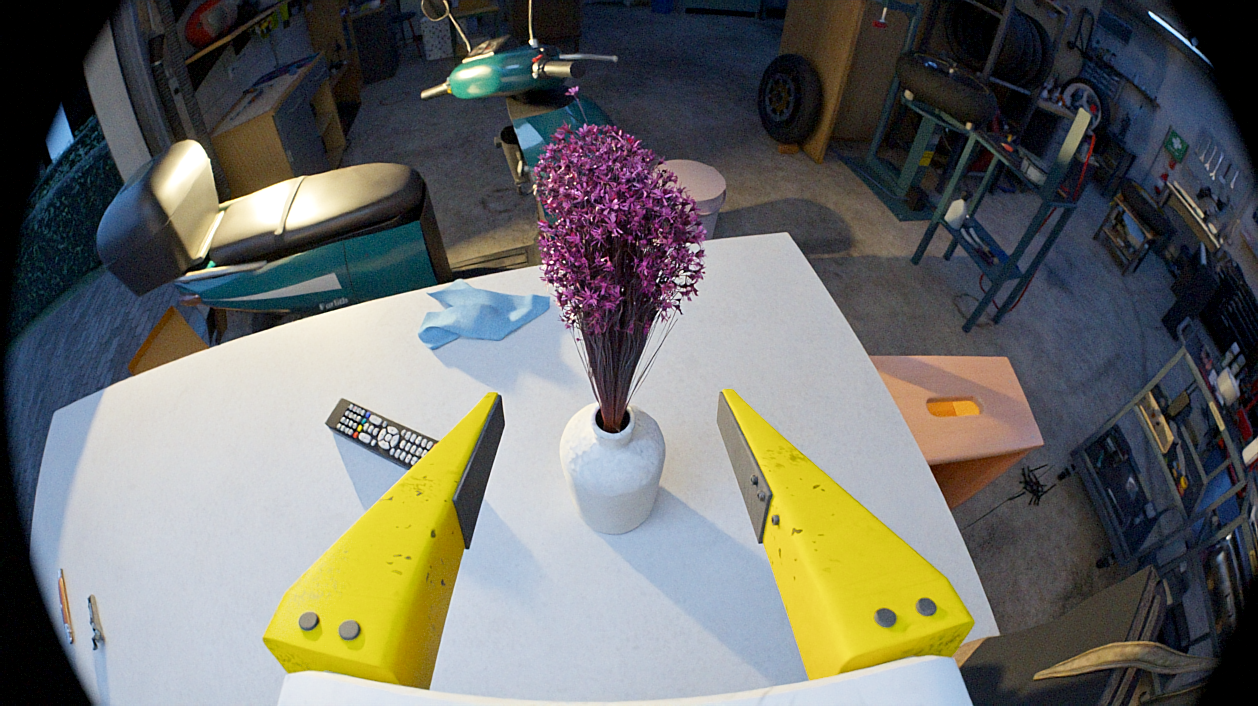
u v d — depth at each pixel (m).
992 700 0.287
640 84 3.245
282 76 1.746
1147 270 2.800
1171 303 2.566
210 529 0.461
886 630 0.068
